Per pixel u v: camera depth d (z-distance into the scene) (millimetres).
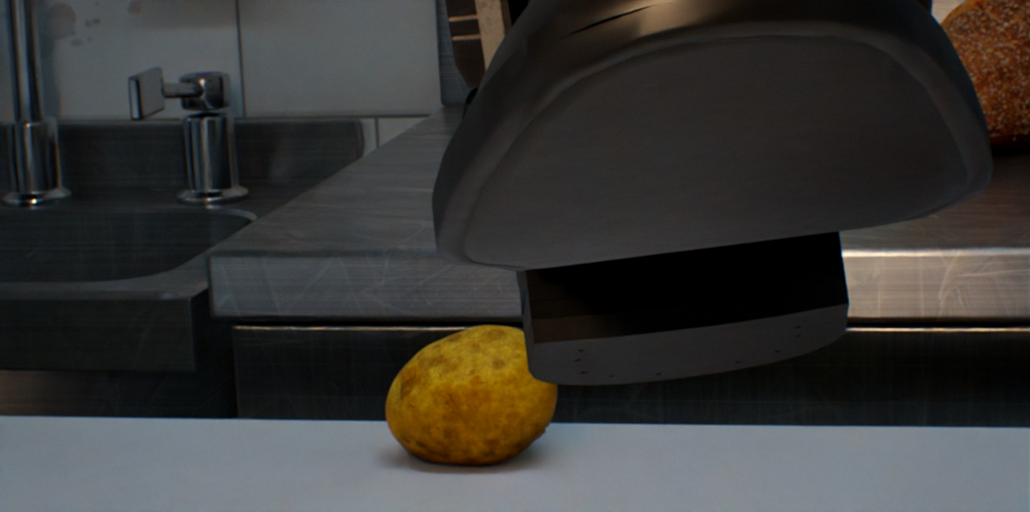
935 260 1352
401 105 1955
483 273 1405
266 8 1962
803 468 1202
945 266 1352
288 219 1514
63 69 2006
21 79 1930
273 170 1967
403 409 1220
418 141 1771
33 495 1218
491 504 1171
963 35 1589
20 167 1935
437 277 1411
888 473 1187
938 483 1168
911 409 1383
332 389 1449
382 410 1446
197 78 1895
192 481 1229
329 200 1568
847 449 1229
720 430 1272
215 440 1298
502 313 1407
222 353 1666
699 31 398
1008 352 1366
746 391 1400
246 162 1970
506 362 1205
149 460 1268
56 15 1999
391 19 1943
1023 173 1546
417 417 1214
